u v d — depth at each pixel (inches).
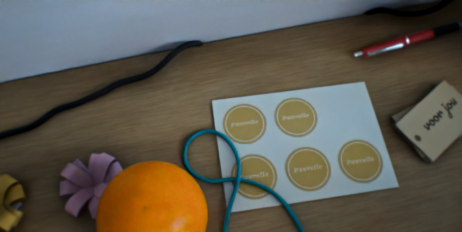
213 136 14.04
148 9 13.46
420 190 13.24
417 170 13.56
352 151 13.76
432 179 13.42
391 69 15.37
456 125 13.96
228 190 13.12
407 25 16.35
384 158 13.67
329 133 14.07
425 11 15.88
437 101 14.38
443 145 13.61
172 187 10.36
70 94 14.71
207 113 14.43
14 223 12.13
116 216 9.93
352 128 14.17
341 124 14.23
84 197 12.47
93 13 12.99
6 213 12.03
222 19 14.90
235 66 15.33
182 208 10.19
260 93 14.82
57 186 13.15
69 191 12.58
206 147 13.85
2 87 14.81
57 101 14.57
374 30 16.20
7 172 13.34
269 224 12.70
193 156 13.70
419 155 13.80
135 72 15.16
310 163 13.55
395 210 12.94
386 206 12.99
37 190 13.08
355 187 13.21
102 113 14.38
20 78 15.12
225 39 15.92
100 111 14.41
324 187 13.20
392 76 15.23
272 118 14.30
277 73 15.22
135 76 14.69
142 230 9.73
